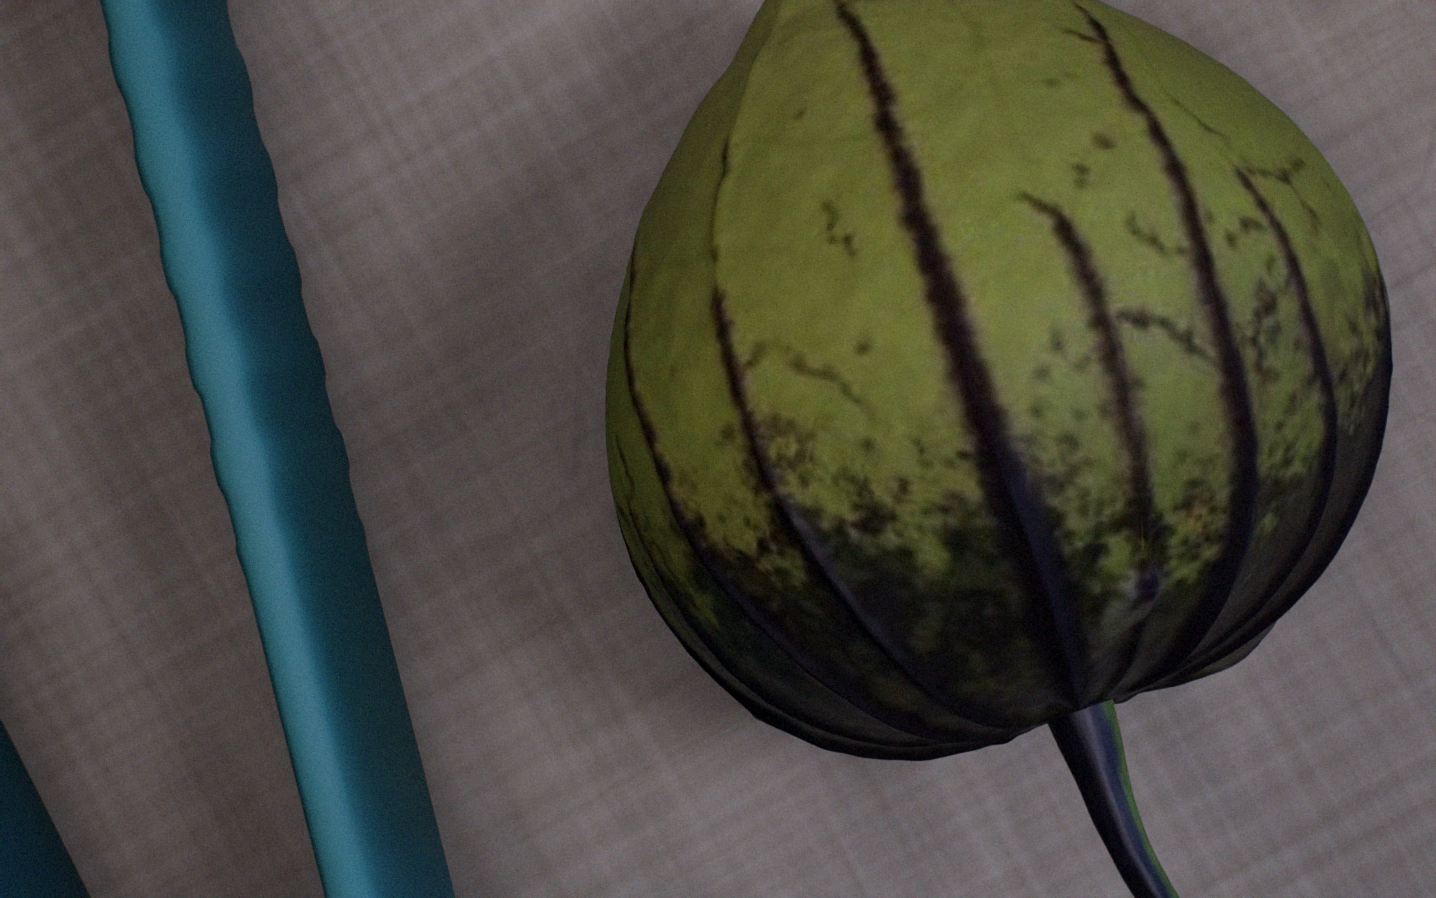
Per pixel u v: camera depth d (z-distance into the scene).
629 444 0.187
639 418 0.185
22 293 0.227
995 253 0.174
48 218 0.227
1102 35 0.185
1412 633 0.215
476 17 0.223
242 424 0.200
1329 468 0.183
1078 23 0.186
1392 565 0.215
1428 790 0.215
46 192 0.227
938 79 0.181
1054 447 0.173
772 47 0.190
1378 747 0.215
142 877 0.227
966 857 0.219
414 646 0.224
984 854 0.219
